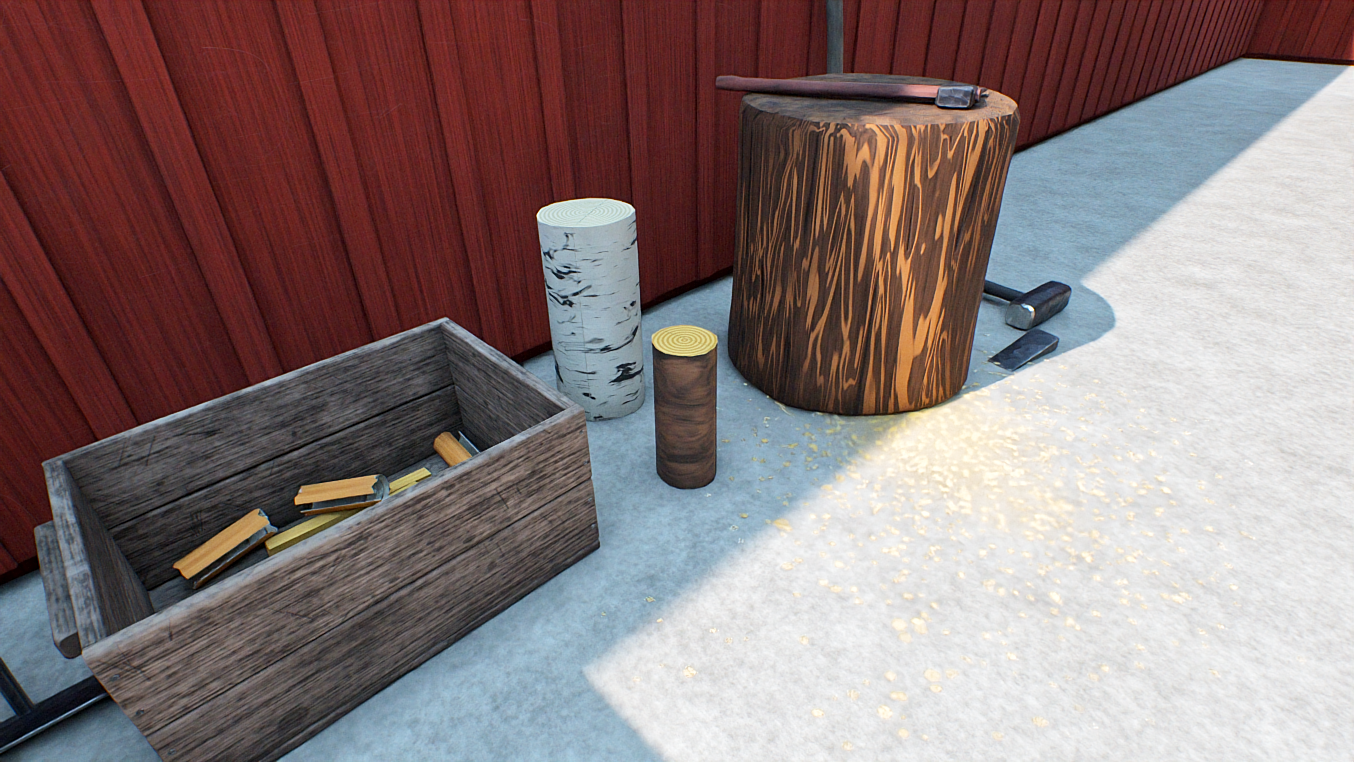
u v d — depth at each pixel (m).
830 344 0.948
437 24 0.833
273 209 0.791
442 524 0.613
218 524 0.754
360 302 0.906
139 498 0.688
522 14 0.912
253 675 0.537
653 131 1.146
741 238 1.009
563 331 0.940
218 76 0.708
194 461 0.712
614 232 0.871
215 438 0.718
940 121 0.799
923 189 0.831
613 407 1.002
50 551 0.562
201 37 0.686
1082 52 2.343
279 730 0.572
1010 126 0.839
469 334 0.825
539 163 1.016
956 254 0.888
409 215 0.908
